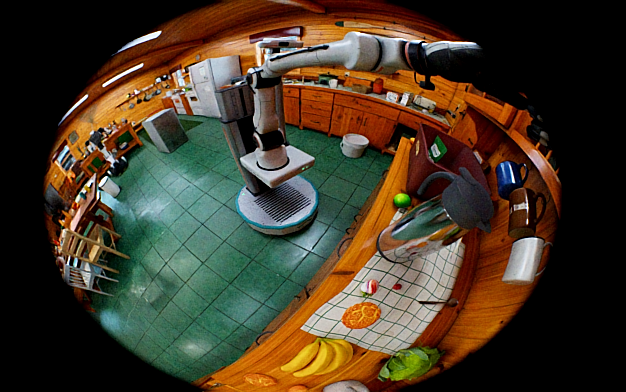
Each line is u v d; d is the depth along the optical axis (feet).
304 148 6.753
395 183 1.753
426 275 1.057
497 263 0.661
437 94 3.836
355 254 1.252
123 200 4.960
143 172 6.166
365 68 0.454
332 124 6.604
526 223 0.233
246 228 4.447
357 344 0.685
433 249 0.732
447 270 1.046
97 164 6.089
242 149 2.768
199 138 7.767
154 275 3.158
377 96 4.663
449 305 0.759
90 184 2.473
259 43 0.959
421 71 0.291
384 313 0.878
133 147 8.506
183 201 4.997
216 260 3.787
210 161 6.329
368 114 5.272
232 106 1.948
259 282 3.484
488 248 0.950
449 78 0.234
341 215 4.736
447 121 3.996
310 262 3.865
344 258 1.234
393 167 1.932
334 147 6.841
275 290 3.364
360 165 6.124
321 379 0.365
